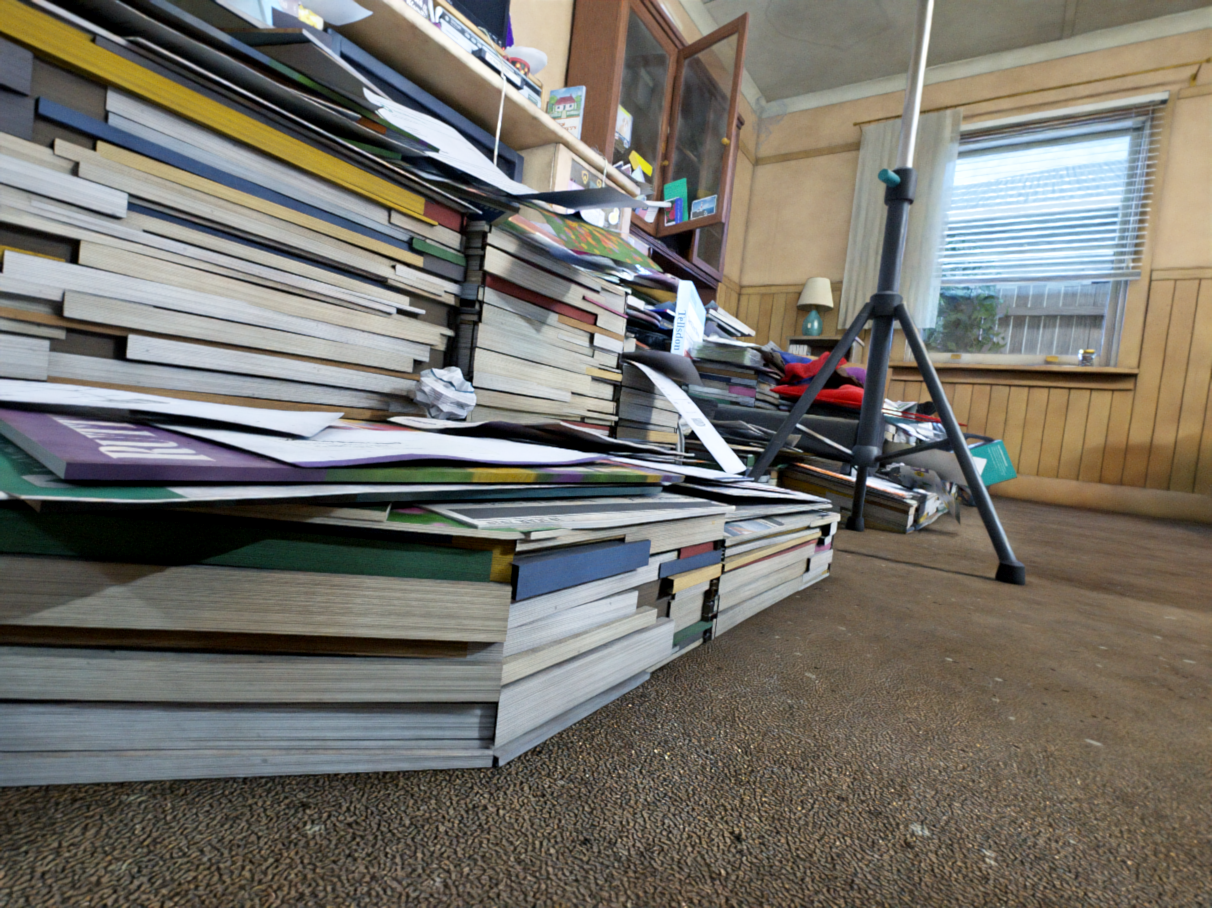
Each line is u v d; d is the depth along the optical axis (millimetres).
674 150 3008
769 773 230
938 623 483
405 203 452
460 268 501
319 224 403
